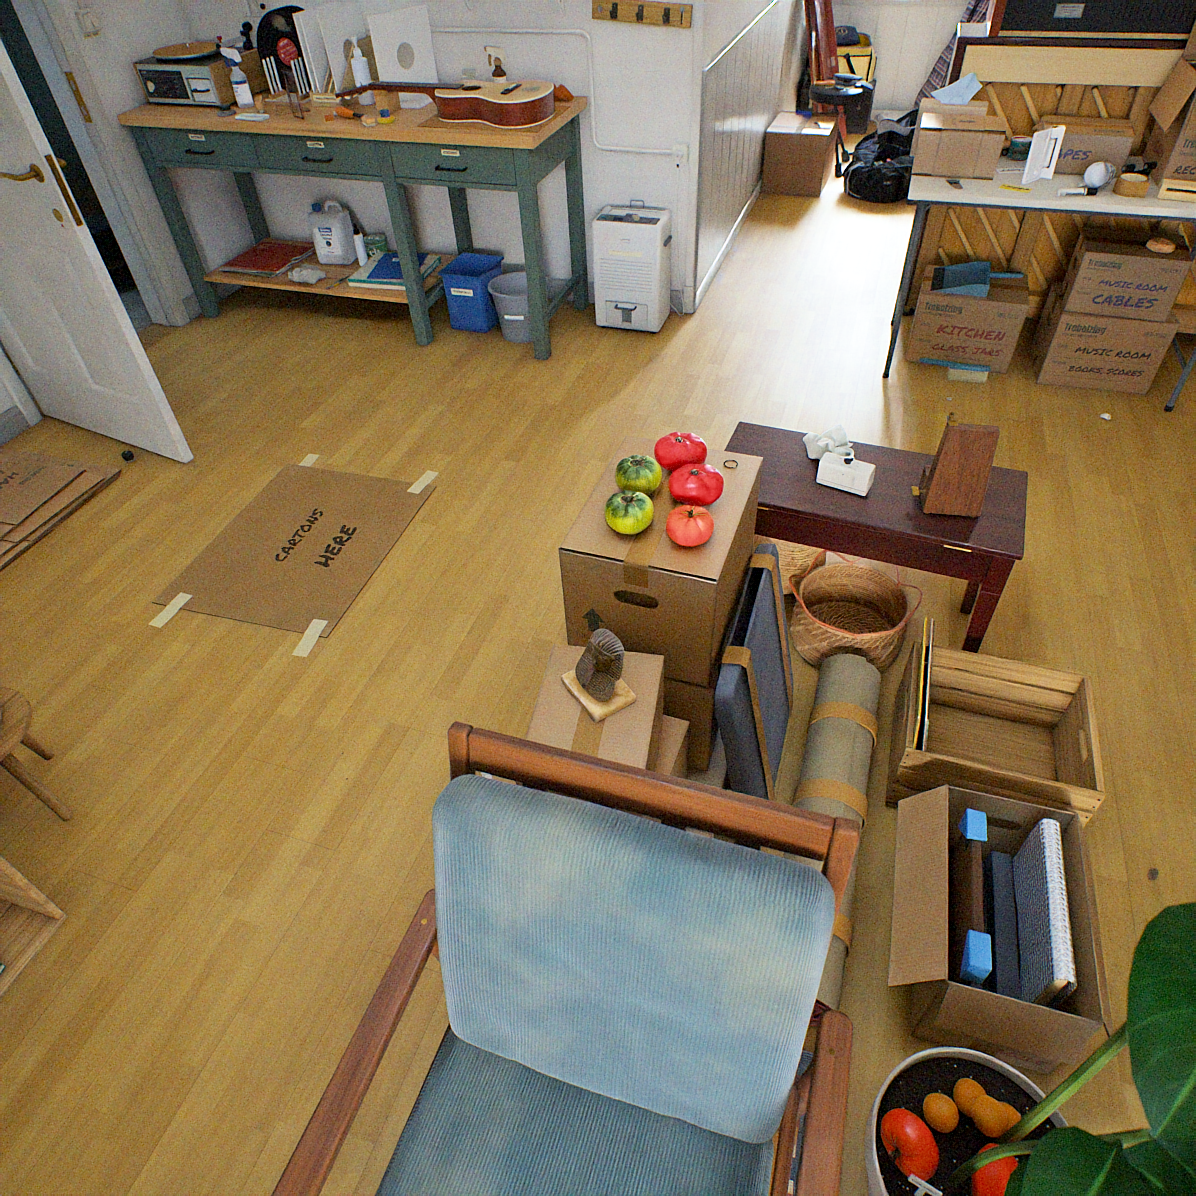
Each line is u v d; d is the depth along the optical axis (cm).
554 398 337.4
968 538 189.4
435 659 233.7
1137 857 182.8
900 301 317.8
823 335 369.7
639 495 153.6
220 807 200.4
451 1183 109.0
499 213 388.2
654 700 147.9
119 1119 152.2
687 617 154.3
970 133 286.5
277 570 263.7
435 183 322.5
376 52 324.5
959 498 191.9
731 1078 103.4
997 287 330.9
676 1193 107.5
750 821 96.4
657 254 349.4
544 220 383.7
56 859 191.7
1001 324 326.7
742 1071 102.0
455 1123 114.1
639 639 163.2
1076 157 292.0
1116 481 283.5
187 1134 150.0
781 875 91.3
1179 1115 59.7
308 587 257.1
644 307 367.5
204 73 336.1
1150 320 305.0
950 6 563.3
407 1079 155.4
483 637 239.4
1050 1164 73.0
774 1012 94.9
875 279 411.7
